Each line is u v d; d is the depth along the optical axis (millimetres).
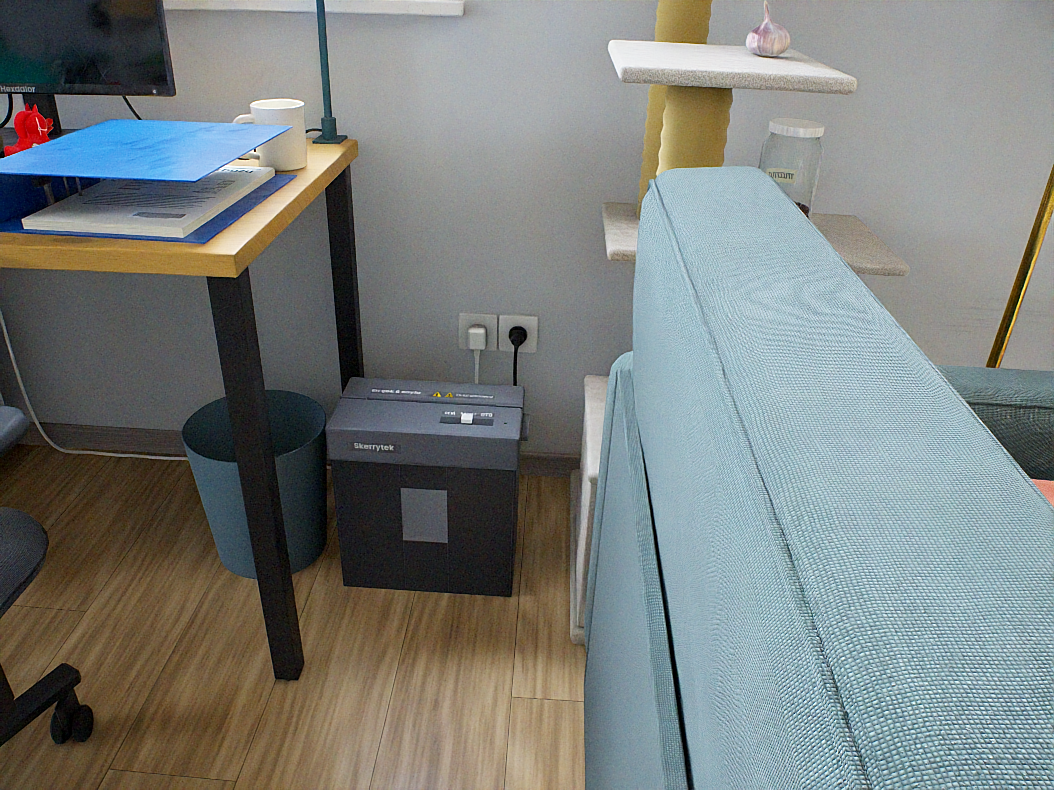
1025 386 996
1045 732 222
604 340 1675
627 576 722
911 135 1440
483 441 1323
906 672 244
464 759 1190
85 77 1291
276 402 1584
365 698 1281
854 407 382
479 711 1267
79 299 1694
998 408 982
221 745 1194
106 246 927
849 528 305
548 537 1647
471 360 1714
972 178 1470
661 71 931
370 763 1178
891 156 1460
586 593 1256
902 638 256
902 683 241
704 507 417
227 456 1583
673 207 698
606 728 840
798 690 269
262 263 1632
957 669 243
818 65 1015
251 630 1398
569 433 1790
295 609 1263
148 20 1243
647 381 689
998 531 298
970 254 1540
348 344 1588
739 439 385
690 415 476
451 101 1458
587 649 1192
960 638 254
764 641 300
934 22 1346
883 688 242
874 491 324
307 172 1240
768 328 463
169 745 1189
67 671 1156
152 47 1263
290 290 1658
